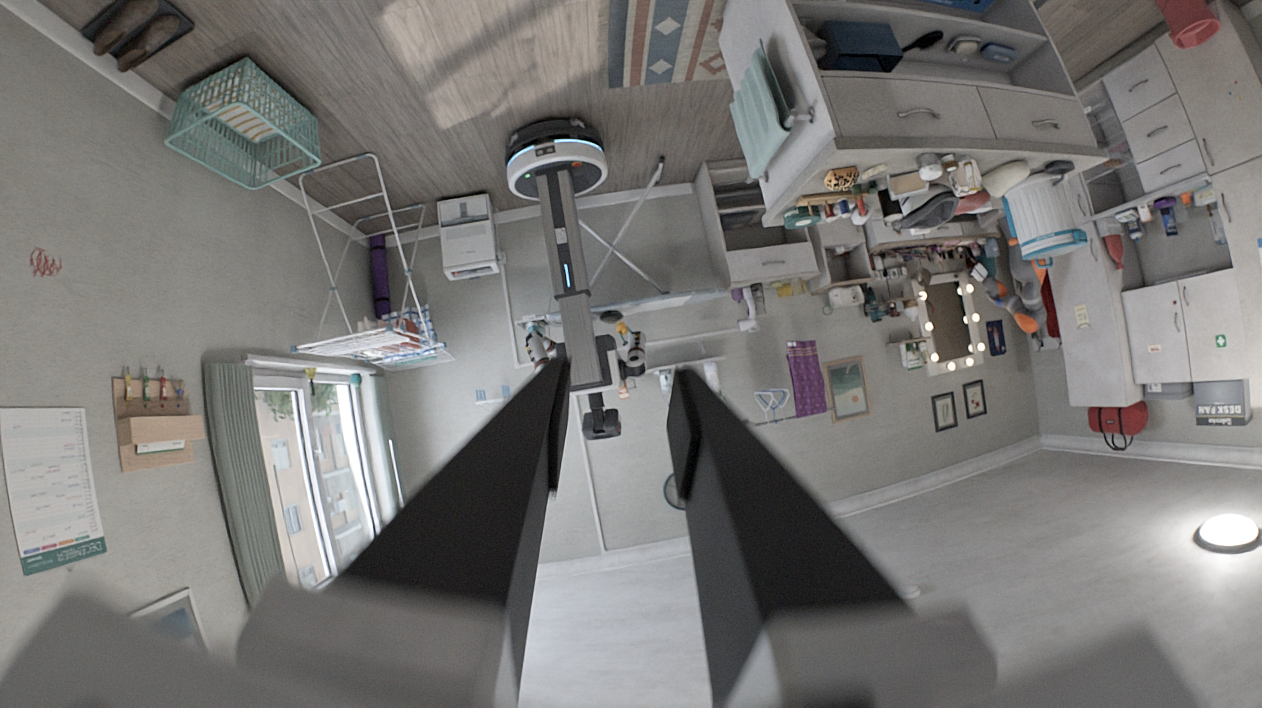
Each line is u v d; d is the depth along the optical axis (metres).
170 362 1.315
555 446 0.099
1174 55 1.260
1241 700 0.452
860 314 3.456
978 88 1.137
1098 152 1.135
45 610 0.604
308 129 1.663
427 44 1.550
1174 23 1.056
